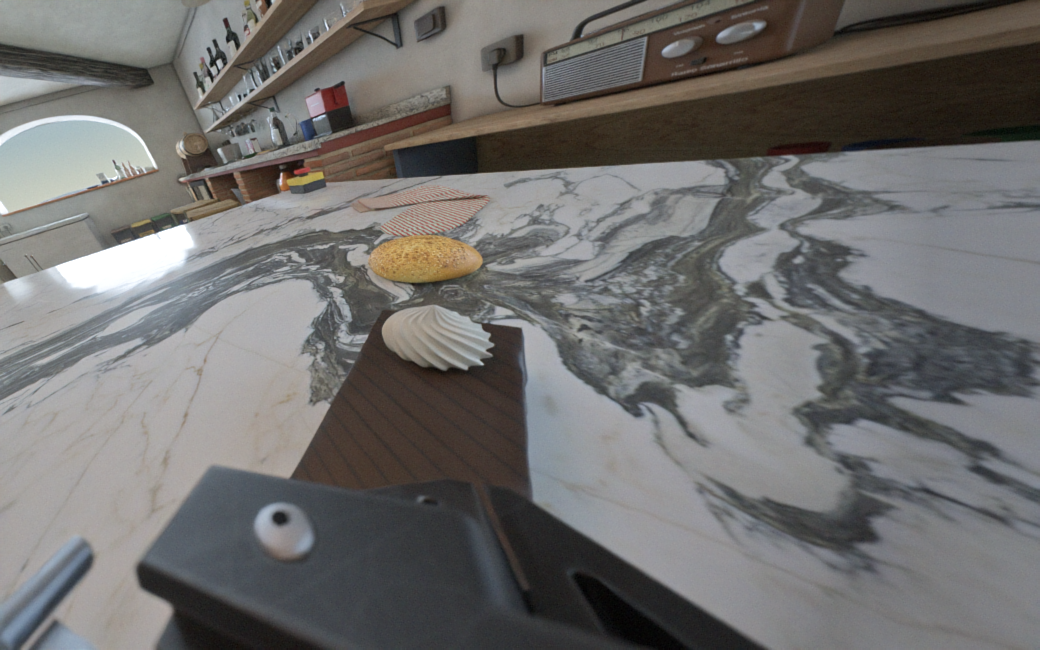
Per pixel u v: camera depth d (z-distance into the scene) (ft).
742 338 0.405
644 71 1.671
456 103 3.161
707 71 1.507
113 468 0.496
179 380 0.663
